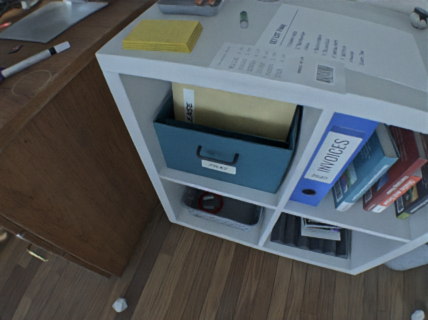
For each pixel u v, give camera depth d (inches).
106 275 30.87
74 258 23.67
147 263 35.33
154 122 21.18
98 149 23.11
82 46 17.69
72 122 19.02
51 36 18.89
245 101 21.33
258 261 35.04
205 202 39.57
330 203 23.83
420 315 26.97
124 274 34.38
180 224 38.76
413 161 16.48
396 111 11.44
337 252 33.13
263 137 21.24
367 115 12.28
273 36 15.31
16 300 31.49
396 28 16.63
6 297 31.60
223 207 38.92
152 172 26.42
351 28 16.17
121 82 16.45
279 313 30.63
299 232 35.28
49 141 17.18
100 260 27.73
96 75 20.33
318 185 20.74
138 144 22.50
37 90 14.47
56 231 19.77
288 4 18.88
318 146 17.05
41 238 19.42
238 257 35.51
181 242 37.16
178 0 19.74
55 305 31.48
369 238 29.47
